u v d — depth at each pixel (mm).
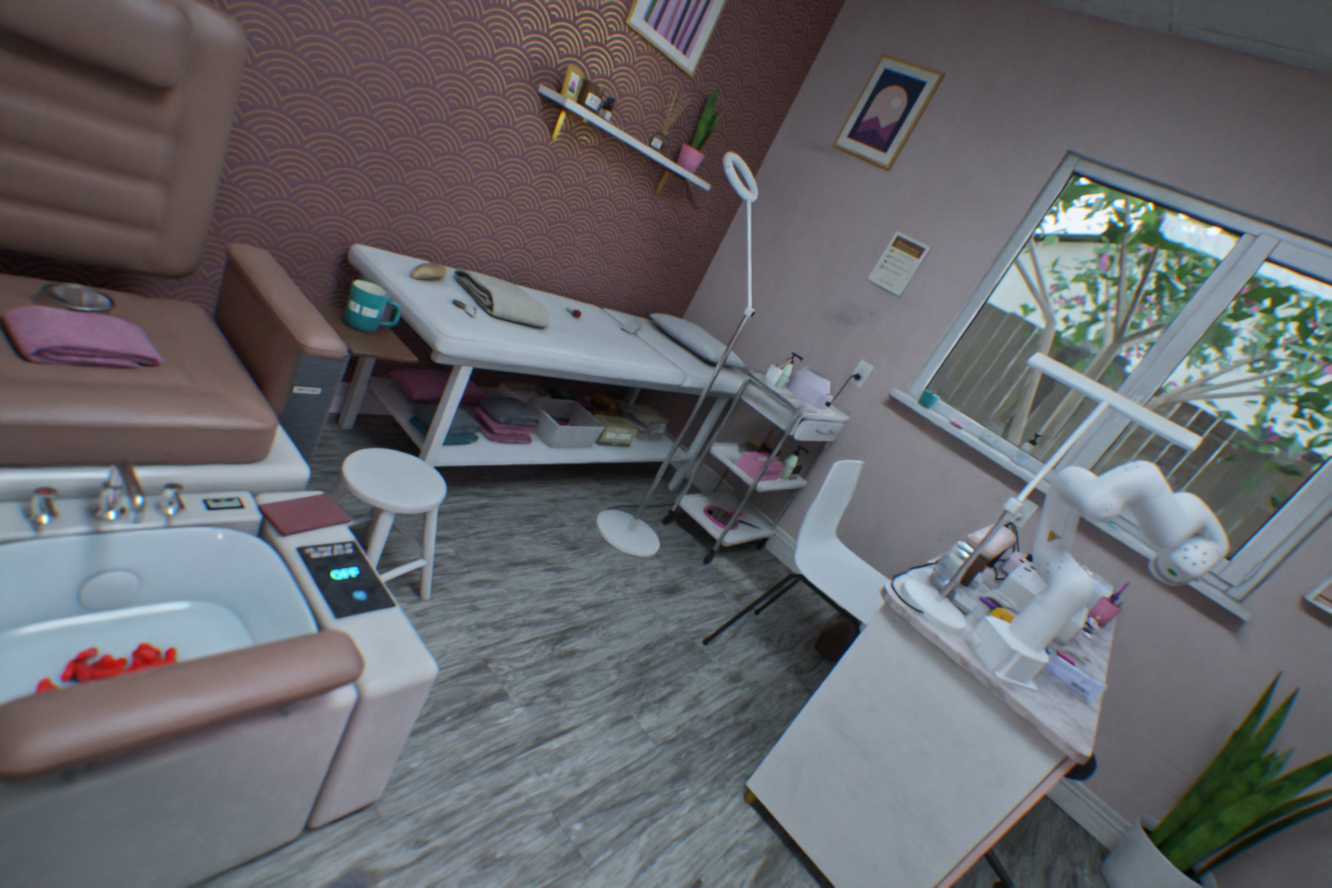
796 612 2869
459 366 1954
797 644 2637
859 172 3010
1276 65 2149
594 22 2278
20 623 1046
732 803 1756
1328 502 2103
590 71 2377
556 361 2136
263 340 1449
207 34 1339
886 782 1537
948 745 1452
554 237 2705
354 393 2345
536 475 2810
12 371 1075
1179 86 2302
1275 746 2158
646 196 2918
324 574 1226
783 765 1701
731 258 3434
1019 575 1921
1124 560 2406
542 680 1810
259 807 1045
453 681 1661
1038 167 2569
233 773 954
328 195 2021
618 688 1926
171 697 793
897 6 2901
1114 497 1281
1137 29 2375
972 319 2776
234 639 1219
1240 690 2211
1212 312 2259
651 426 3129
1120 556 2413
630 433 2946
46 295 1233
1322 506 2112
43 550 1026
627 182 2797
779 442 2623
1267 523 2194
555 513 2613
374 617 1204
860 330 3011
